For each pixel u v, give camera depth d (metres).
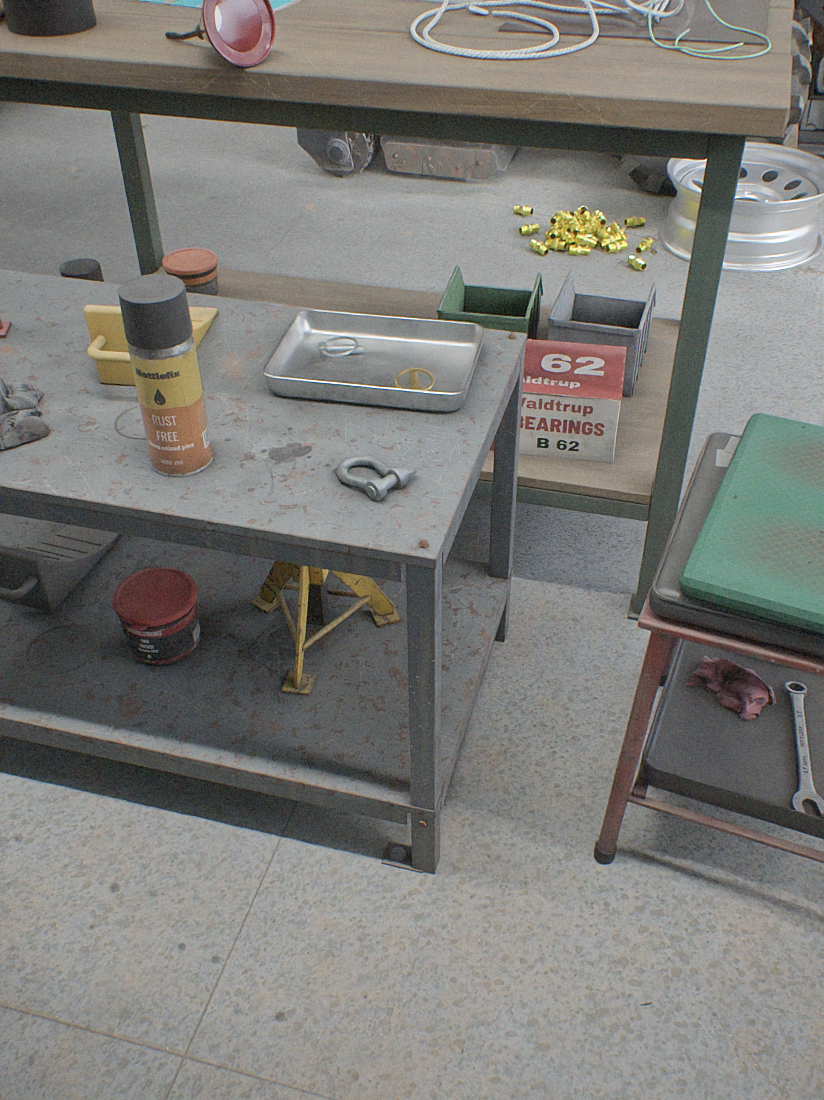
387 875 1.363
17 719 1.401
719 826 1.268
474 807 1.442
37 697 1.430
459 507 1.110
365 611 1.551
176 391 1.080
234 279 2.146
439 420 1.222
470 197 3.083
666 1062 1.180
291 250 2.821
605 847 1.354
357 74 1.297
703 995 1.238
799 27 2.728
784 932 1.298
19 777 1.492
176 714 1.403
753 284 2.632
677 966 1.265
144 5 1.561
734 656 1.464
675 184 2.732
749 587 1.056
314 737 1.370
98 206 3.060
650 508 1.589
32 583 1.513
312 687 1.437
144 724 1.391
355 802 1.313
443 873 1.364
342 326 1.368
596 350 1.685
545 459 1.649
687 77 1.268
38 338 1.382
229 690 1.435
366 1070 1.177
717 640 1.096
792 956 1.274
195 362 1.086
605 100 1.228
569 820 1.424
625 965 1.267
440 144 3.100
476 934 1.299
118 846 1.402
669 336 1.943
